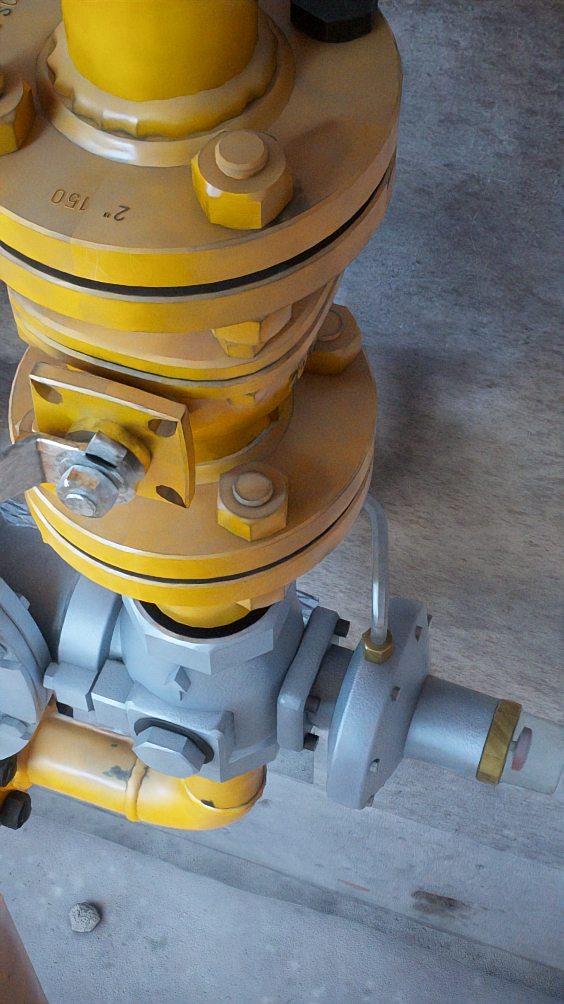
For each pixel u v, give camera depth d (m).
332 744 0.818
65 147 0.516
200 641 0.787
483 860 1.469
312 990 1.644
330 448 0.672
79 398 0.576
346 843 1.552
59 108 0.518
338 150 0.515
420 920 1.652
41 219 0.500
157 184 0.507
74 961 1.660
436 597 1.117
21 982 0.578
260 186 0.486
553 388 0.891
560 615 1.080
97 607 0.846
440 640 1.165
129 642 0.833
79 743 1.064
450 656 1.179
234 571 0.658
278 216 0.500
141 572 0.659
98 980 1.650
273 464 0.668
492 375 0.900
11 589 0.819
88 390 0.571
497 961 1.649
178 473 0.594
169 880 1.705
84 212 0.501
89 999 1.639
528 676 1.162
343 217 0.517
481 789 1.345
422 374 0.921
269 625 0.793
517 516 1.003
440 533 1.050
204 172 0.489
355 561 1.116
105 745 1.064
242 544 0.648
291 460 0.669
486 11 0.700
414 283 0.860
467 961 1.657
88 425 0.581
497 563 1.055
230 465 0.663
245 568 0.658
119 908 1.689
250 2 0.496
